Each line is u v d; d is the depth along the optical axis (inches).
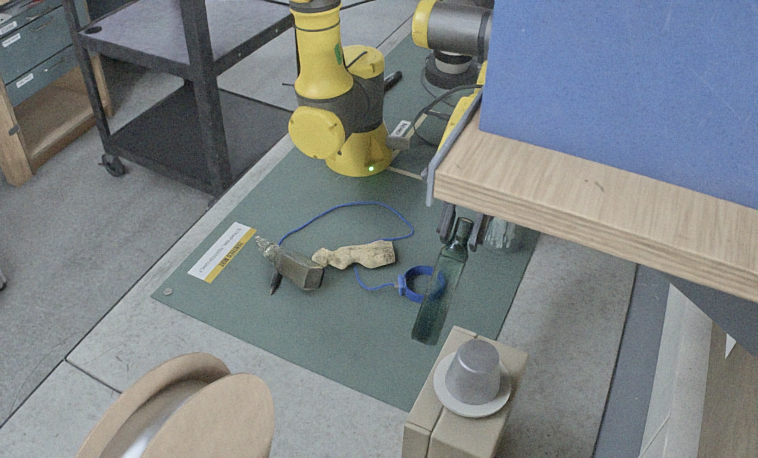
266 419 18.31
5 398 68.80
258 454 18.53
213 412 14.99
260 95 120.23
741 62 12.31
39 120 107.70
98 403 30.12
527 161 15.44
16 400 68.72
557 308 35.48
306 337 33.59
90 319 78.52
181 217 93.67
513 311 35.29
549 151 15.78
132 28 83.35
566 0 13.24
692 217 13.98
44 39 93.56
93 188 98.60
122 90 121.97
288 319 34.48
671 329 31.40
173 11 87.48
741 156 13.60
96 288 82.57
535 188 14.65
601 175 15.09
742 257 13.01
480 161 15.39
